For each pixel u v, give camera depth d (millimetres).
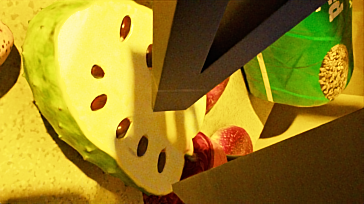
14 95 232
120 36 215
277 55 435
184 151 289
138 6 224
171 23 66
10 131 232
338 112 658
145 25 231
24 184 245
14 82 231
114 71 214
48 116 205
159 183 265
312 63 428
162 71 80
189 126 290
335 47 421
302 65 432
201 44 75
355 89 663
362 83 647
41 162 254
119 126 222
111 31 208
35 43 183
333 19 395
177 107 99
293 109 694
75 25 187
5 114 228
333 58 430
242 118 526
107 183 311
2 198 234
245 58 86
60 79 183
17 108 234
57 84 184
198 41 74
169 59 76
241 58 86
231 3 80
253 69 476
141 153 242
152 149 253
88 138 203
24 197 247
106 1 202
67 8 187
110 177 314
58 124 203
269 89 487
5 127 229
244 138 462
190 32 70
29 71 189
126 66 222
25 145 242
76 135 204
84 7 191
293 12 75
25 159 244
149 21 234
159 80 83
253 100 551
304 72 440
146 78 238
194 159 305
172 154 275
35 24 185
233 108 497
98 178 302
